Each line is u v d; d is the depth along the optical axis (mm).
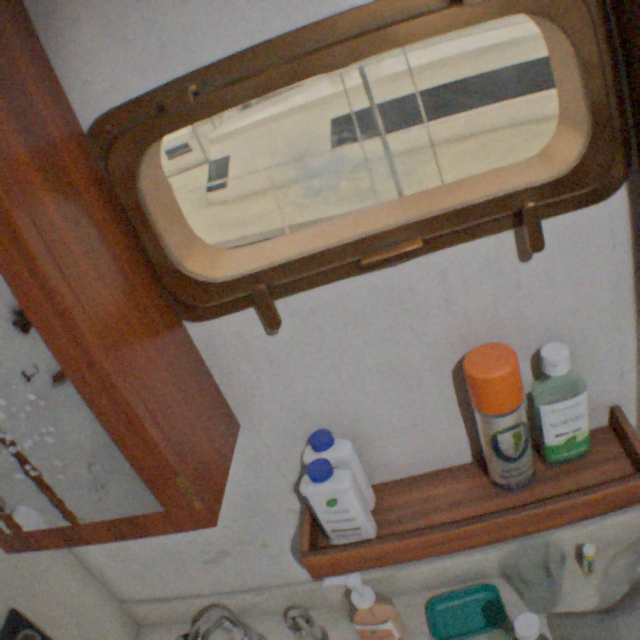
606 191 470
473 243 514
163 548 803
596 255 511
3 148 353
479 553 757
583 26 383
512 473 578
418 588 801
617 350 569
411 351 584
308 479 587
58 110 435
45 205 391
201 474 518
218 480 549
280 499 721
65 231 409
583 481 570
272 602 843
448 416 629
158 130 452
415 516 623
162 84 446
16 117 375
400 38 403
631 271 517
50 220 393
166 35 427
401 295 549
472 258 523
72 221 422
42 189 391
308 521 636
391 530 619
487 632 701
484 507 596
